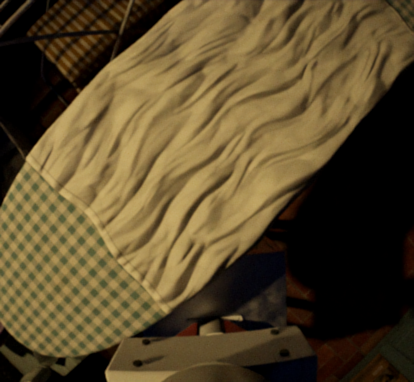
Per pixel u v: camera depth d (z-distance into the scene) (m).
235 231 0.430
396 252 1.372
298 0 0.437
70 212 0.434
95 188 0.431
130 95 0.432
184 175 0.434
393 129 1.370
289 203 0.441
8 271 0.431
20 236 0.431
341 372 1.368
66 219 0.434
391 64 0.435
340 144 0.437
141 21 0.985
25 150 1.150
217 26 0.434
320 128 0.435
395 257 1.372
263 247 0.649
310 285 1.362
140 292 0.435
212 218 0.435
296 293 1.361
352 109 0.432
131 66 0.424
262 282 0.593
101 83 0.424
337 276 1.365
